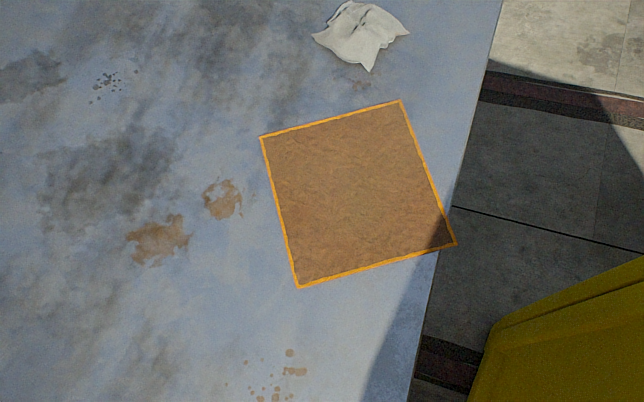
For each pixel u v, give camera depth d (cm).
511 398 107.4
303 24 77.5
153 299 61.7
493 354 127.1
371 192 65.2
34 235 66.0
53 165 69.9
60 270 63.9
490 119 166.9
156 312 61.1
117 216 66.4
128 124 71.9
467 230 152.1
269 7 79.1
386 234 62.8
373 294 60.3
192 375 58.0
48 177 69.2
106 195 67.7
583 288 84.0
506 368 120.7
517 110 167.6
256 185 67.1
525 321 111.8
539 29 179.7
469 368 136.5
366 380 56.6
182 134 70.8
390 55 74.3
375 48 72.9
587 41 176.3
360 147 68.0
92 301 62.1
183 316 60.7
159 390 57.6
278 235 64.0
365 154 67.5
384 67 73.5
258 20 78.3
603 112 165.2
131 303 61.7
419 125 69.3
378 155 67.4
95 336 60.4
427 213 63.6
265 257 63.0
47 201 67.8
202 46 76.8
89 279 63.2
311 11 78.4
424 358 138.0
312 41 76.1
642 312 62.4
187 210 66.1
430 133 68.7
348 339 58.5
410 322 58.9
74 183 68.6
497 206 154.6
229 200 66.4
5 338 61.1
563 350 85.0
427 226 63.0
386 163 66.8
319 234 63.2
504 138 163.8
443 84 71.7
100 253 64.5
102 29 78.9
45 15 80.3
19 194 68.4
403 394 55.9
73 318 61.4
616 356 66.8
